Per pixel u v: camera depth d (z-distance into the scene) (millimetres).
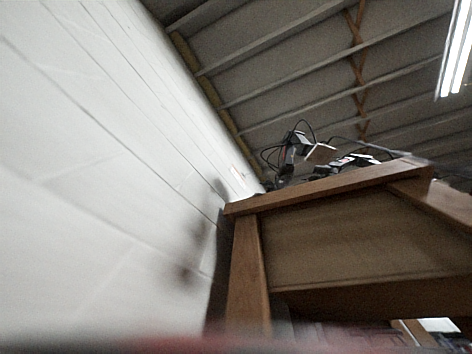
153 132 498
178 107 783
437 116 1842
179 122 710
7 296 156
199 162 704
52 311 175
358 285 323
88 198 255
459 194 371
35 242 187
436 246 325
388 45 1457
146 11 1053
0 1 273
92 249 230
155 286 286
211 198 647
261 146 2158
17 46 264
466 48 1175
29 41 286
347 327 1587
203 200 582
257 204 587
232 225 711
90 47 420
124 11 730
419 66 1388
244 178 1404
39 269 180
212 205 627
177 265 350
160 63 839
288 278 376
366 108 1816
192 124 848
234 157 1433
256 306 319
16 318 155
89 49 414
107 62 455
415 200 409
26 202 195
